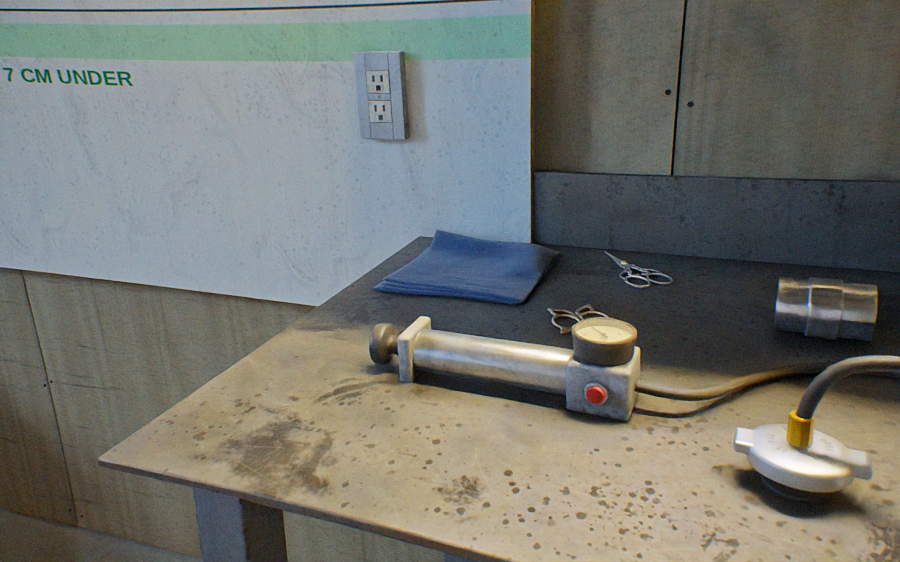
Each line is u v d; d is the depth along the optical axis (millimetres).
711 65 901
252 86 1125
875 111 854
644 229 960
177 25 1145
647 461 548
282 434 605
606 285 869
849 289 698
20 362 1622
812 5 846
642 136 956
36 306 1547
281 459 572
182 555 1613
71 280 1483
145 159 1256
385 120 1034
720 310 789
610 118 965
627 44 930
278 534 666
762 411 606
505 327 773
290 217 1175
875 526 484
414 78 1014
